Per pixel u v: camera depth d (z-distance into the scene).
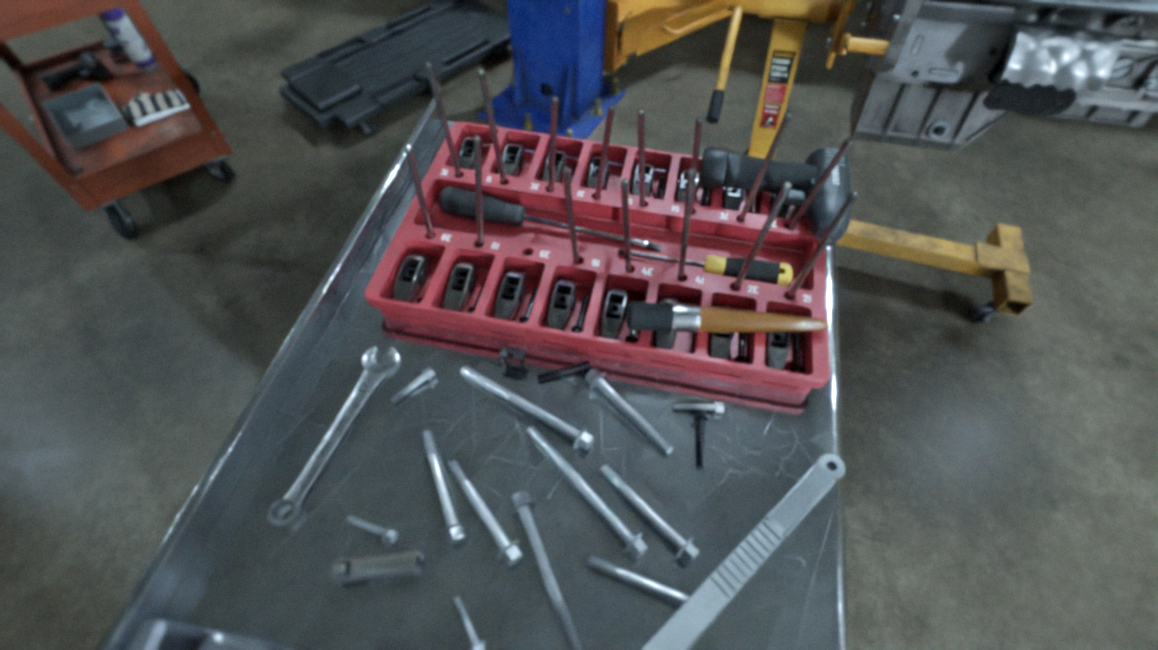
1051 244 1.980
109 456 1.505
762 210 0.736
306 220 1.982
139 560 1.365
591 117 2.296
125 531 1.401
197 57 2.504
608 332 0.647
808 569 0.536
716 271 0.692
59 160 1.767
